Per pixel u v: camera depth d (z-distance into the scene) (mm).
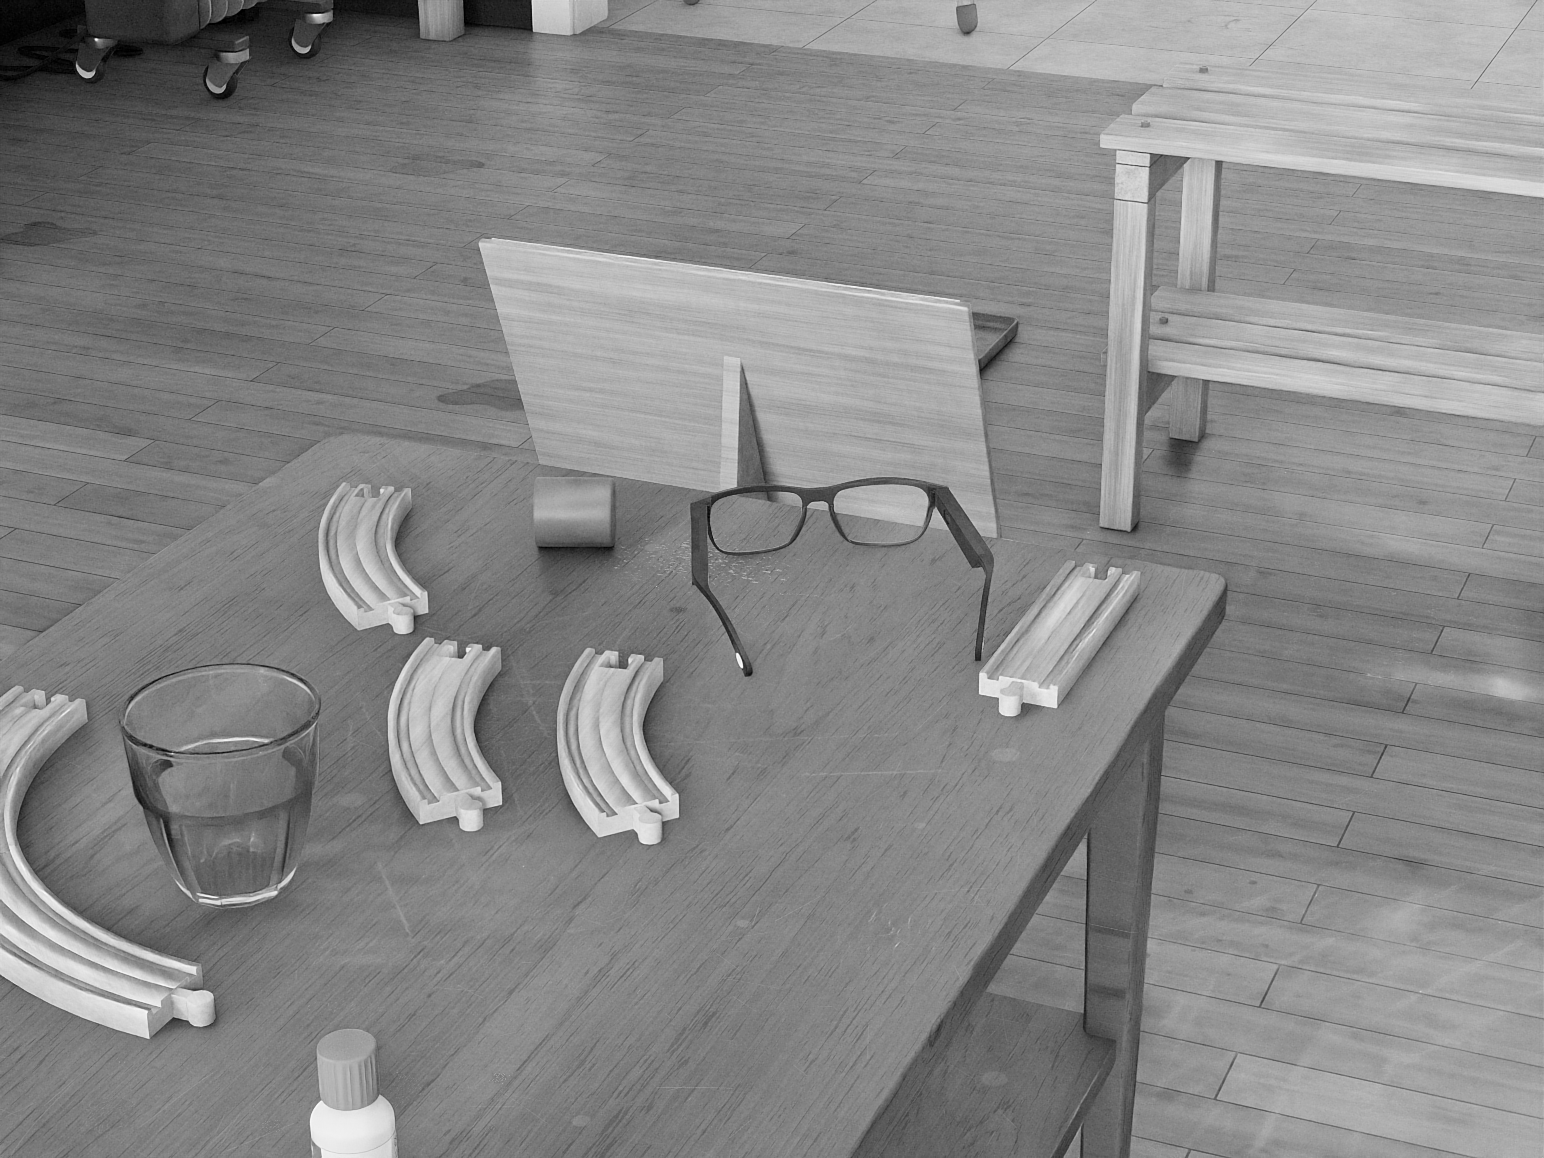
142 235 3454
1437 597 2546
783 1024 1201
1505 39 4230
